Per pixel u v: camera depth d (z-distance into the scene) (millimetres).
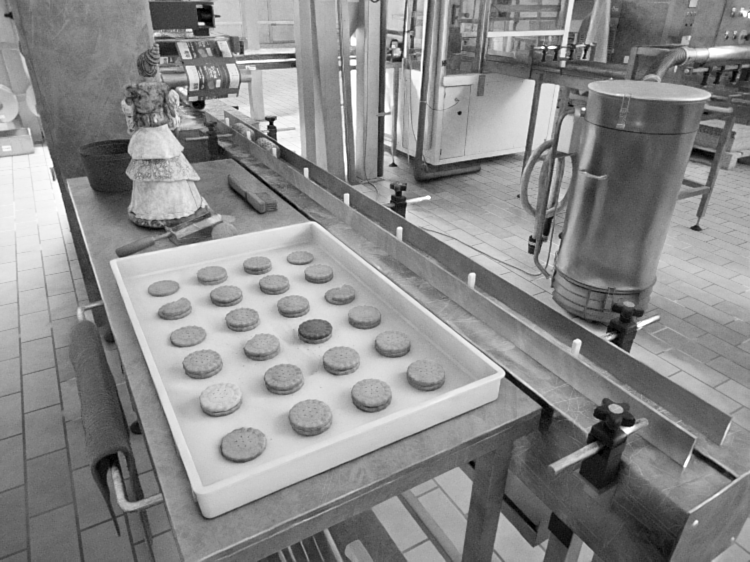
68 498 1690
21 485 1730
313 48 3864
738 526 729
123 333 877
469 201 4091
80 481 1748
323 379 777
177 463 643
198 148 2134
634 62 3120
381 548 1224
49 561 1507
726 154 4897
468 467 971
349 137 4225
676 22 5724
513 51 8385
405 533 1604
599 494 660
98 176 1432
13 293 2778
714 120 5214
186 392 747
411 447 672
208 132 1872
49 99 1824
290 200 1431
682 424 717
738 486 647
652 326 2617
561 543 805
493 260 3216
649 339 2519
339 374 783
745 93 3008
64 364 2276
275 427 691
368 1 3814
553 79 3712
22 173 4478
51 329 2500
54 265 3057
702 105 2161
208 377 774
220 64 2108
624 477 664
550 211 2880
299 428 675
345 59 3946
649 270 2469
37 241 3330
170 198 1239
